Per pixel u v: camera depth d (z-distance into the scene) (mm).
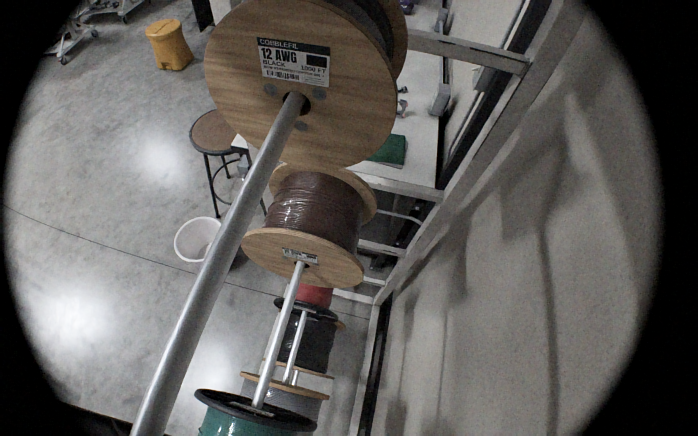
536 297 409
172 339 171
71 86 2644
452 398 587
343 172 584
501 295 511
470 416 493
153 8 3581
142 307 1585
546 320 373
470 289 650
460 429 512
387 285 1315
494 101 707
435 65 1402
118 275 1672
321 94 293
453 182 672
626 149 286
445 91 1099
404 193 737
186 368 170
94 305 1565
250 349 1511
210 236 1770
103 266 1693
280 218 555
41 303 1531
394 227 1334
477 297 606
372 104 290
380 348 1546
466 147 856
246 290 1676
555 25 336
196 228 1661
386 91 273
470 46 408
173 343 169
